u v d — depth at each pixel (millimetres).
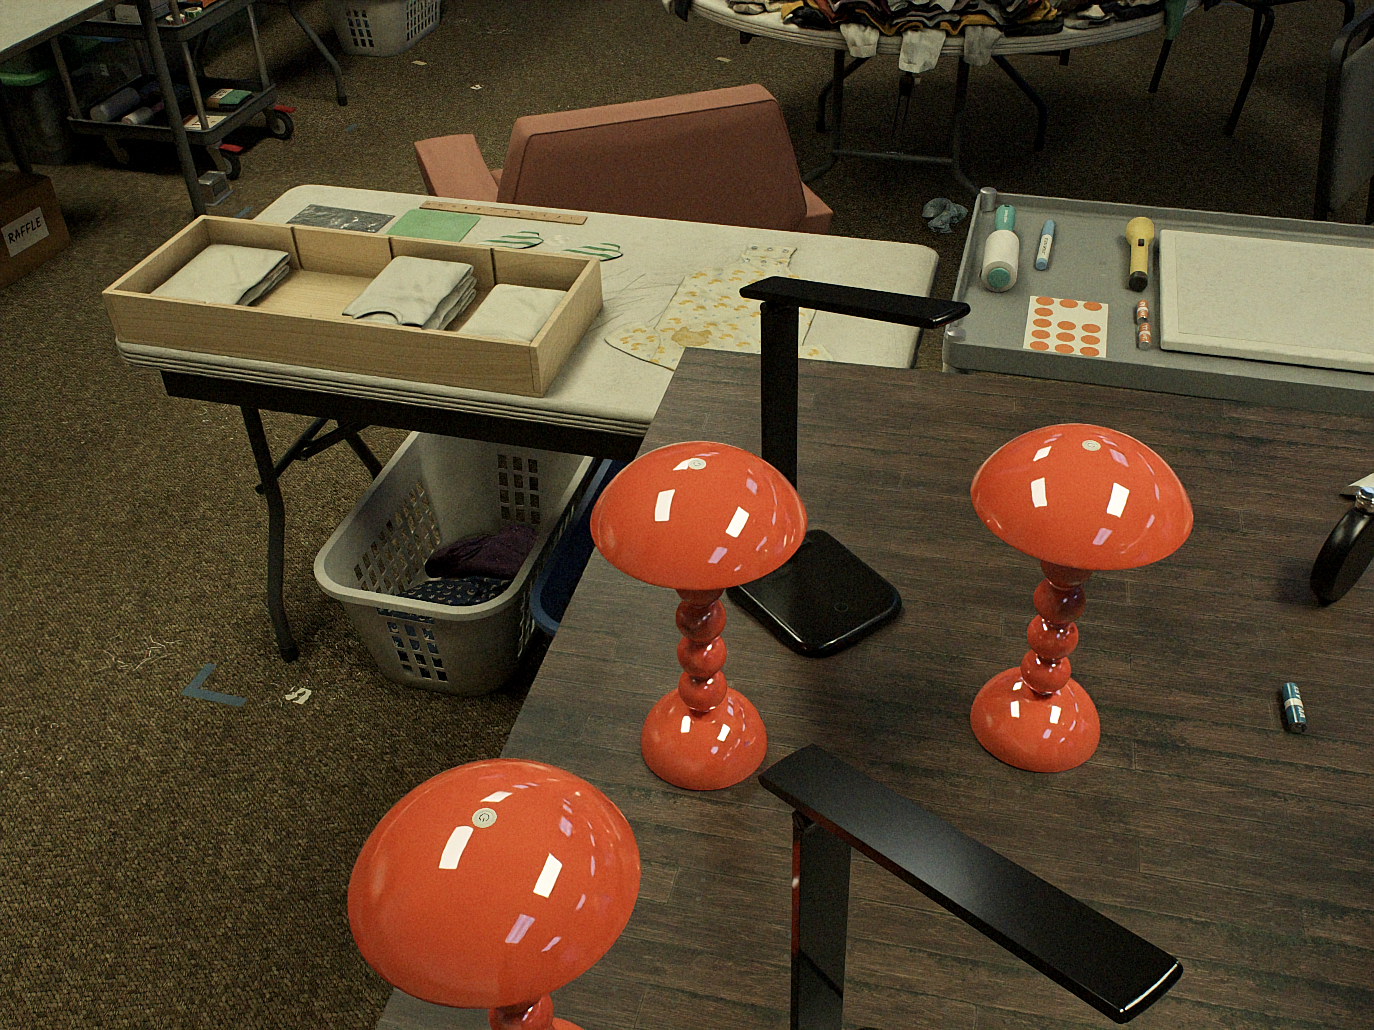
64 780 2280
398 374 1896
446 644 2298
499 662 2365
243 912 2056
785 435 1220
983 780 1095
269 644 2540
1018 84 4212
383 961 682
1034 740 1092
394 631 2440
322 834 2173
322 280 2132
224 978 1964
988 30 2993
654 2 5698
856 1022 925
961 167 4234
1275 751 1112
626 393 1854
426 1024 932
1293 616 1243
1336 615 1242
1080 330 1744
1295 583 1280
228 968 1978
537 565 2313
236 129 4655
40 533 2835
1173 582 1286
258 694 2433
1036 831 1052
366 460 2681
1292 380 1596
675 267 2153
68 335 3517
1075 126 4479
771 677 1197
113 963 1990
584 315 1974
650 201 2583
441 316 1950
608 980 956
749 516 931
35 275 3800
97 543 2803
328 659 2502
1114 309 1787
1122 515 925
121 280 1984
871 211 3993
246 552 2766
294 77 5065
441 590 2519
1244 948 964
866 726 1146
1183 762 1105
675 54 5161
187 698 2430
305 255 2141
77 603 2650
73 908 2070
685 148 2540
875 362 1903
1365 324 1698
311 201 2395
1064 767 1098
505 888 677
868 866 1030
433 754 2306
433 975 669
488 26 5496
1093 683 1180
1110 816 1062
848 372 1607
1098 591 1278
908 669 1200
